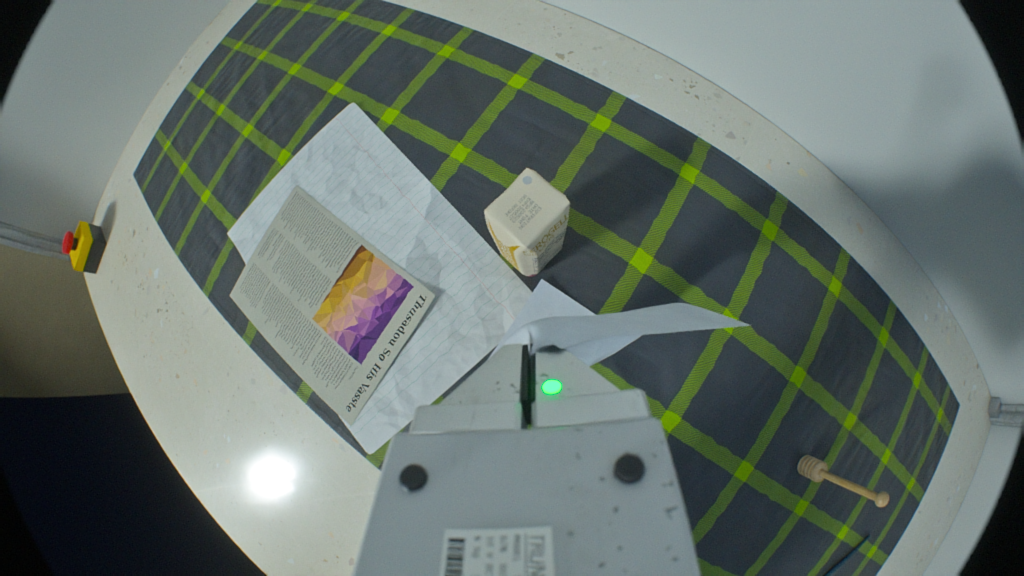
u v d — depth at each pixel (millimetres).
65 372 803
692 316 176
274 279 317
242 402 307
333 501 283
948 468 193
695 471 254
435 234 304
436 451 72
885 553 196
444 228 304
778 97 254
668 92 301
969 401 199
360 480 284
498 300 291
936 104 116
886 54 130
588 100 307
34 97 153
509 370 111
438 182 311
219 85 379
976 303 176
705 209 282
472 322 291
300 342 305
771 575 224
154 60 368
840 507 224
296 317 309
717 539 241
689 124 295
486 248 298
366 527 58
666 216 285
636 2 265
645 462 61
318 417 295
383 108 331
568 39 321
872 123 189
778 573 223
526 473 64
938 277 223
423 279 300
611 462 63
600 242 289
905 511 201
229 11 417
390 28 349
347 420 290
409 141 321
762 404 254
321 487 286
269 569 279
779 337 260
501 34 330
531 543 52
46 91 177
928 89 115
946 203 163
